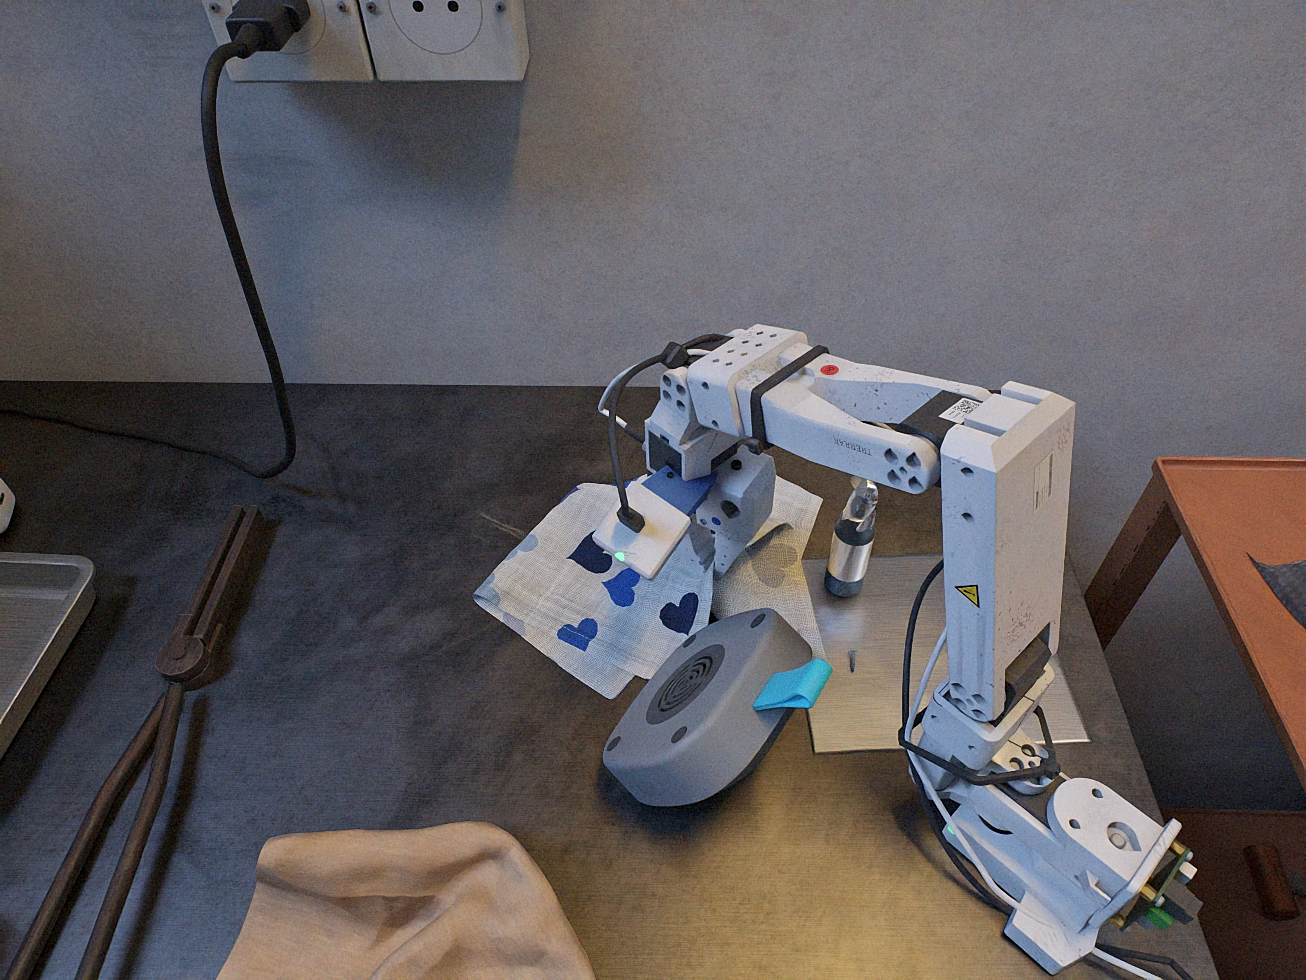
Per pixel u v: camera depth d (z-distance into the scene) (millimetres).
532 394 715
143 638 562
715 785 410
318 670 545
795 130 560
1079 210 595
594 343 690
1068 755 501
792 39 520
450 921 407
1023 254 621
